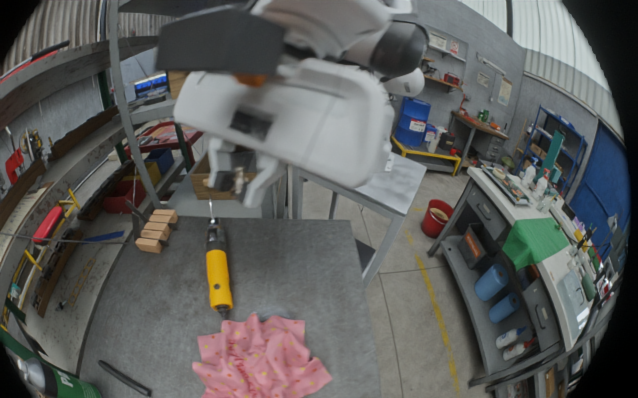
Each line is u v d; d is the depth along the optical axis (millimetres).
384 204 568
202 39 64
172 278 366
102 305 274
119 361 198
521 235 544
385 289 1234
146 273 364
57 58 106
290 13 99
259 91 141
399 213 548
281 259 426
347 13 83
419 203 1946
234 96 145
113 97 2496
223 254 385
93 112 2096
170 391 191
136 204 561
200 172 646
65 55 126
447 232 1241
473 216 1373
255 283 379
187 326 294
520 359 550
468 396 540
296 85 131
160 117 379
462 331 915
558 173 626
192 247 434
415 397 655
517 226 584
